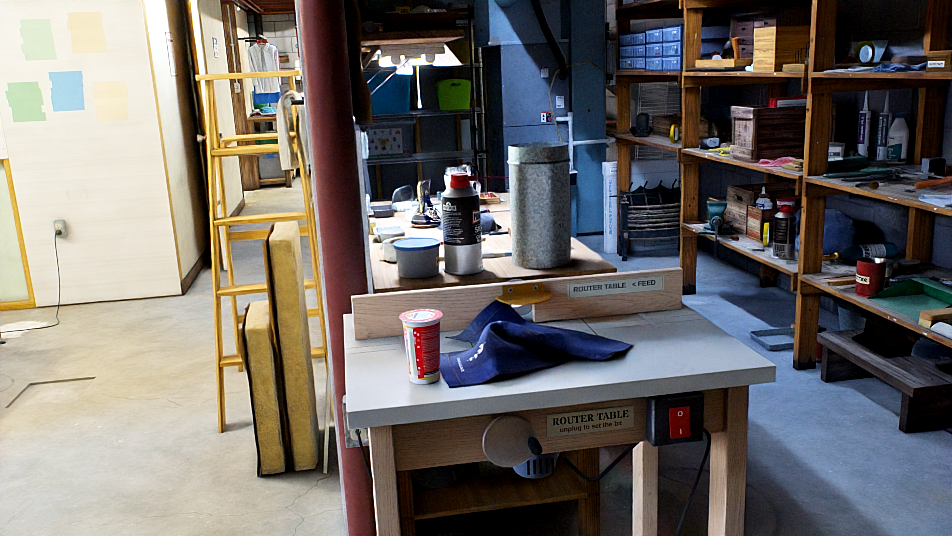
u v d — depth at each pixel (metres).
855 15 3.934
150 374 3.896
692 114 4.525
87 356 4.194
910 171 3.165
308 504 2.658
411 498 2.101
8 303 5.140
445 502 2.167
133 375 3.893
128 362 4.076
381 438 1.287
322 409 3.400
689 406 1.342
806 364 3.577
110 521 2.611
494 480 2.270
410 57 2.146
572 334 1.492
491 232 2.486
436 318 1.306
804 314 3.518
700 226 4.527
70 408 3.534
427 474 2.308
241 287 3.269
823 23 3.226
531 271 2.016
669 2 4.857
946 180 2.929
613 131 7.500
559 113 6.167
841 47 4.062
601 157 6.364
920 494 2.549
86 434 3.265
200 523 2.575
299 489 2.757
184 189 5.646
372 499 1.875
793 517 2.456
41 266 5.083
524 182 2.000
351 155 1.698
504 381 1.328
